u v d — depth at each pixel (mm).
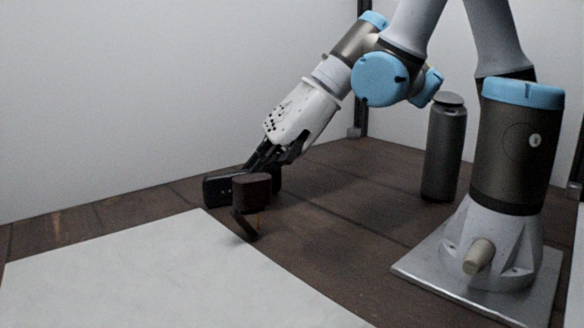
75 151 460
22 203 408
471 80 670
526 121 249
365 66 351
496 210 284
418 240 407
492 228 284
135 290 303
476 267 258
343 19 800
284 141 461
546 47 523
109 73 472
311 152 775
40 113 406
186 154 604
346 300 306
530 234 270
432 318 271
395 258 372
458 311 275
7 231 375
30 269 304
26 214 414
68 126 443
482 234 291
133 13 472
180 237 412
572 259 332
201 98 598
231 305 297
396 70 334
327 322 277
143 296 296
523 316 242
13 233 372
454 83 704
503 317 246
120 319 259
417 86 398
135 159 537
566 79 507
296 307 297
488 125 284
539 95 238
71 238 382
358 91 363
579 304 262
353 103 899
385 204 512
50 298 266
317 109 460
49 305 257
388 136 874
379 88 349
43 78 398
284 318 282
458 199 522
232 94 641
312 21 734
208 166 642
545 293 266
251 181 383
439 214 474
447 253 327
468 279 297
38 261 321
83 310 260
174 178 597
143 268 341
